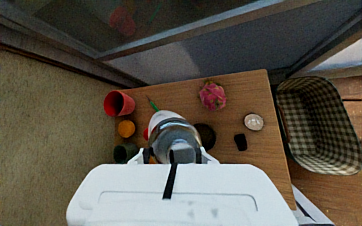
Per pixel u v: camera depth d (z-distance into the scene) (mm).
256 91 414
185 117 494
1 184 342
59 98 488
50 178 435
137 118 585
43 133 433
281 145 366
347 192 619
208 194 128
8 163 357
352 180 619
